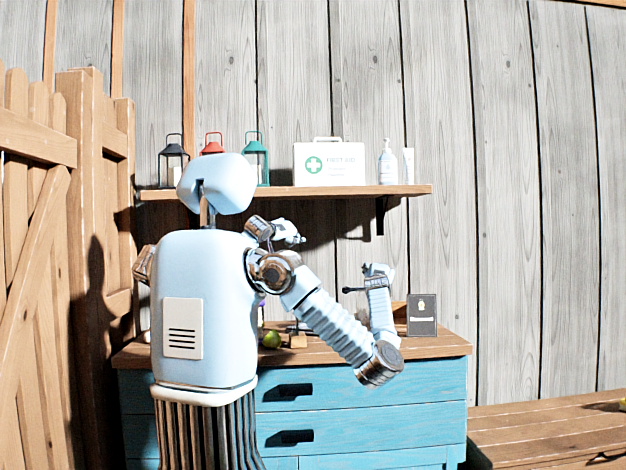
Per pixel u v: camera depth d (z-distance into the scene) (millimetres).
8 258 1054
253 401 1214
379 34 2045
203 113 2004
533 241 2105
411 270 2065
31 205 1170
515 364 2110
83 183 1397
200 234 1140
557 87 2101
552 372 2123
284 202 2032
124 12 1973
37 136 1120
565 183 2110
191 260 1122
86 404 1399
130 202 1880
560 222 2112
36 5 1946
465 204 2081
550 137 2102
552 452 1519
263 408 1481
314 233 2042
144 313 2003
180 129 1999
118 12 1966
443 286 2081
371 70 2045
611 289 2135
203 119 2004
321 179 1871
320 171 1870
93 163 1481
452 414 1520
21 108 1099
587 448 1515
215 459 1104
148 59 1984
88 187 1437
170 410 1109
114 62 1969
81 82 1381
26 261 1080
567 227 2114
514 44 2084
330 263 2049
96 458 1403
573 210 2115
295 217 2036
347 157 1881
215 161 1214
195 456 1089
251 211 2024
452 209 2078
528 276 2106
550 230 2102
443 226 2077
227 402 1088
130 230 1873
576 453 1509
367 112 2047
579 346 2130
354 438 1501
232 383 1104
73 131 1383
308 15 2024
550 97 2099
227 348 1092
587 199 2119
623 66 2122
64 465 1242
